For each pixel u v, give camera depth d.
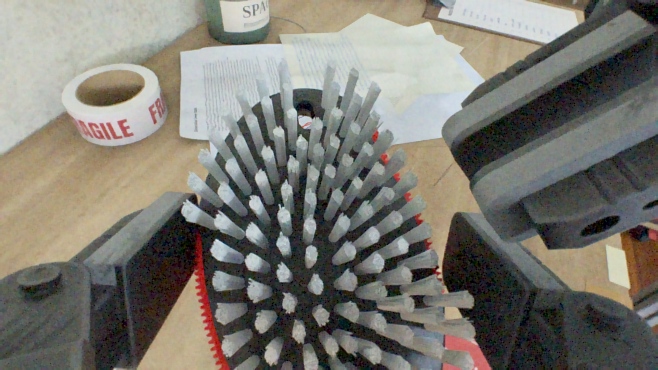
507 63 0.647
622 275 0.370
